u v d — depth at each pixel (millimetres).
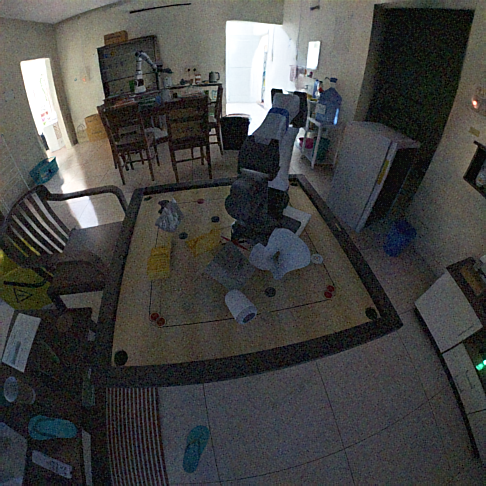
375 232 1805
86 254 697
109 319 489
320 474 627
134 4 2045
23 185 2132
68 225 1742
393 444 676
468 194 981
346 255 702
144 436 725
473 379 652
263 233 511
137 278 608
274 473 647
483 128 730
